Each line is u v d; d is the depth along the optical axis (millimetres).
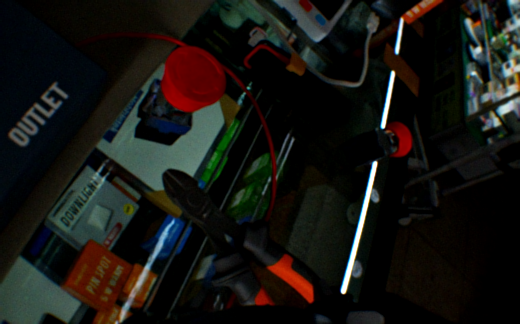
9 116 165
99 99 254
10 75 170
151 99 255
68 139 220
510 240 2786
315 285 202
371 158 382
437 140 2296
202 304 186
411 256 1949
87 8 271
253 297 266
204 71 236
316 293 199
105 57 267
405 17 613
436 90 2526
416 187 2181
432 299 1942
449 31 2830
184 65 229
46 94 178
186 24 320
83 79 193
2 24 175
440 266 2077
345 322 166
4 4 178
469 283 2212
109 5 283
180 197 266
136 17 293
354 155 394
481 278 2322
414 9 596
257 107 353
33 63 179
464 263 2245
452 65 2529
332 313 138
